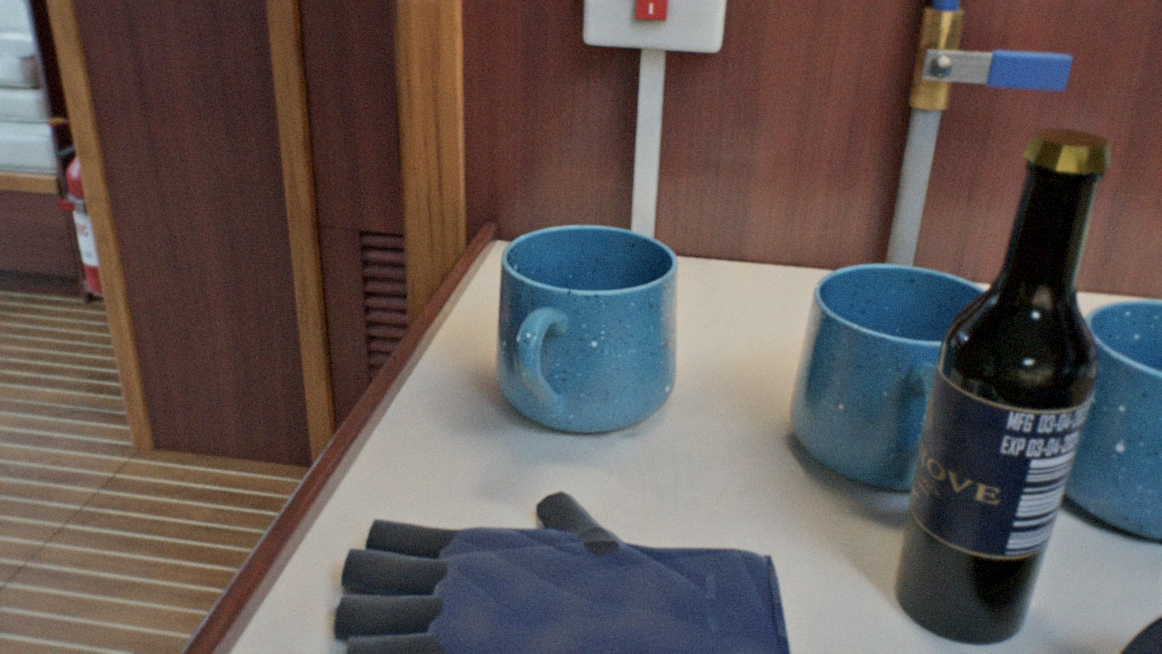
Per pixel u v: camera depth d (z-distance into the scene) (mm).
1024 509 383
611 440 542
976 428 375
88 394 2322
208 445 2109
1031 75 630
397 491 496
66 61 1788
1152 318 516
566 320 507
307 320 1929
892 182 726
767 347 644
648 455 531
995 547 391
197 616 1701
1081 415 371
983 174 713
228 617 394
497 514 482
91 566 1804
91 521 1916
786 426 560
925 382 446
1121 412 460
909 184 686
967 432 378
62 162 2569
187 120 1804
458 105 741
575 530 448
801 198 741
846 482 515
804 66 701
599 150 750
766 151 730
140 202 1890
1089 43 667
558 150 755
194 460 2103
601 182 760
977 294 522
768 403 582
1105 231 717
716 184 747
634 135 741
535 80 735
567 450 533
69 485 2014
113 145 1848
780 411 574
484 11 720
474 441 538
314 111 1757
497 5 716
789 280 738
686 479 513
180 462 2095
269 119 1779
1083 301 721
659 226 767
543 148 756
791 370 618
